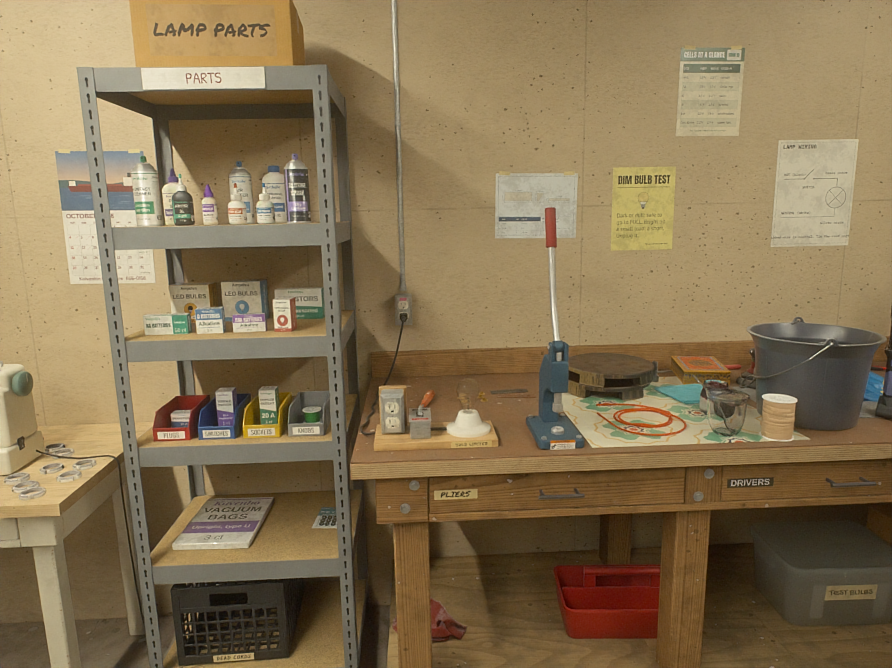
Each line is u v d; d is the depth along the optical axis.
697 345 2.159
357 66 1.958
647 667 1.697
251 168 1.999
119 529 2.092
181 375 2.095
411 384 2.029
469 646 1.794
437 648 1.788
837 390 1.494
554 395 1.477
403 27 1.943
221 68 1.507
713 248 2.121
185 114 1.949
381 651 2.065
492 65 1.977
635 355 2.155
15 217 1.992
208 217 1.659
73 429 2.075
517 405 1.784
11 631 2.205
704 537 1.571
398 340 1.964
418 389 1.969
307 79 1.525
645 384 1.808
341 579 1.775
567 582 2.016
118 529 2.092
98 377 2.101
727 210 2.100
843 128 2.068
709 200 2.090
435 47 1.959
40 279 2.032
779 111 2.047
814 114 2.055
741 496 1.513
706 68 2.009
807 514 2.326
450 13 1.942
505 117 2.008
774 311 2.174
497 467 1.415
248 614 2.074
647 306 2.148
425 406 1.776
